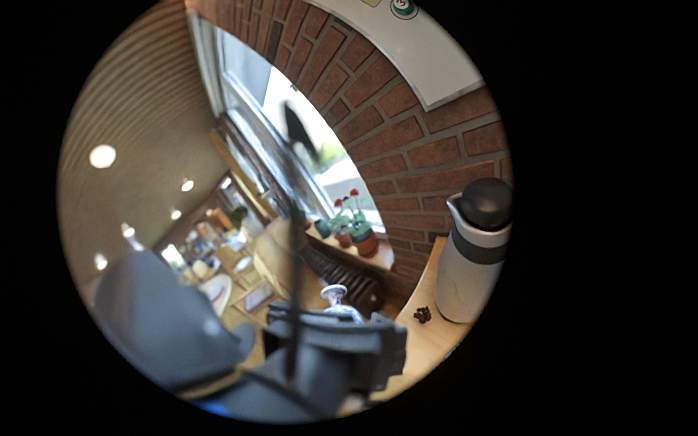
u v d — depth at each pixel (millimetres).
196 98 1214
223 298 811
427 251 229
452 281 51
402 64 86
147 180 1635
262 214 4785
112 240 1400
